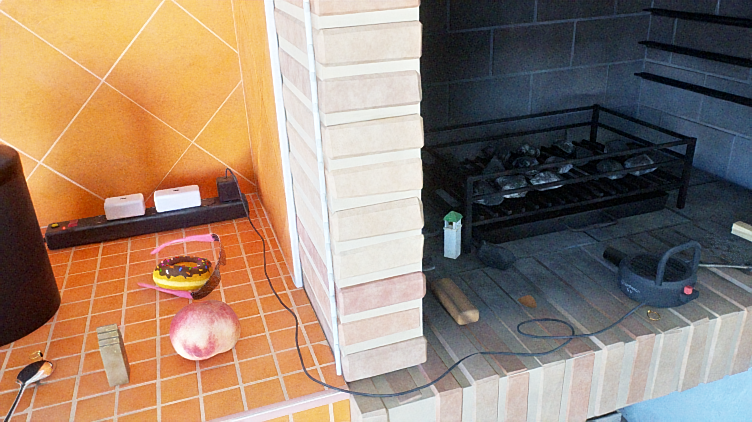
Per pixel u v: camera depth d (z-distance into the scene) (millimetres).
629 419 1941
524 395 838
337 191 696
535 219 1248
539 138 1551
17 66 1166
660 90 1530
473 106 1454
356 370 797
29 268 917
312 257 887
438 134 1452
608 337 876
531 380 835
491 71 1437
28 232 914
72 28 1172
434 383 804
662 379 926
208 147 1345
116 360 798
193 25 1241
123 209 1205
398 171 712
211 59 1277
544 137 1555
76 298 1023
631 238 1158
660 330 893
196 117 1312
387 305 776
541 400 852
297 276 1011
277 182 1044
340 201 707
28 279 917
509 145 1529
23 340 918
